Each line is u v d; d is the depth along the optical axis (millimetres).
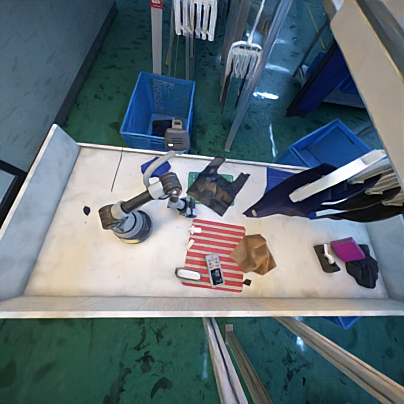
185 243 811
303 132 2230
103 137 1776
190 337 1248
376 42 82
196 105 2139
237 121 1528
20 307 533
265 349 1285
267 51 986
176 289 734
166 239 806
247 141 2035
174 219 847
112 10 2519
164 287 730
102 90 2013
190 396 1130
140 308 568
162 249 787
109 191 853
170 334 1238
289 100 2437
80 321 1194
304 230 925
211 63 2503
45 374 1073
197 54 2536
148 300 657
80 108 1872
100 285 701
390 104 74
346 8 102
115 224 525
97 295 687
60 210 787
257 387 758
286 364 1269
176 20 721
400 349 1418
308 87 1353
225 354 400
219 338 471
